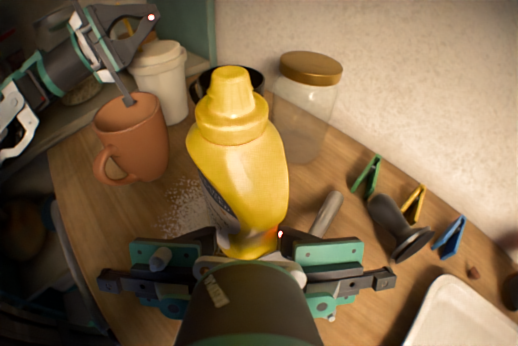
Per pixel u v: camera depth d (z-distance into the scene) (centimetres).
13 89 14.2
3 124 13.9
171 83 31.1
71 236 22.5
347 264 12.2
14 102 14.1
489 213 23.9
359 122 35.1
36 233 45.9
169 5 48.7
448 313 18.1
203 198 27.9
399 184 31.1
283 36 35.7
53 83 17.2
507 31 12.2
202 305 6.9
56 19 24.4
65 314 55.5
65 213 24.4
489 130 19.9
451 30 17.7
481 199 24.4
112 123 25.6
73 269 23.7
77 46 17.0
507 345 12.6
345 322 18.9
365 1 23.1
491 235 24.6
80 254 21.2
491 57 15.6
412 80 25.0
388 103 29.5
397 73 26.0
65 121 34.3
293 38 34.6
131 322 17.5
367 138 35.6
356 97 32.9
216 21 44.6
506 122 17.5
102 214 25.1
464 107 21.3
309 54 25.7
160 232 24.4
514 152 17.9
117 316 17.6
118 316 17.7
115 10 18.2
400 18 21.4
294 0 29.9
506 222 21.8
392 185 30.9
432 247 23.8
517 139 17.0
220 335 5.1
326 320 19.1
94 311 20.7
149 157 24.6
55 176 28.2
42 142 30.9
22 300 37.4
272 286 7.8
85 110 36.6
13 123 17.2
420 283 21.2
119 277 10.6
